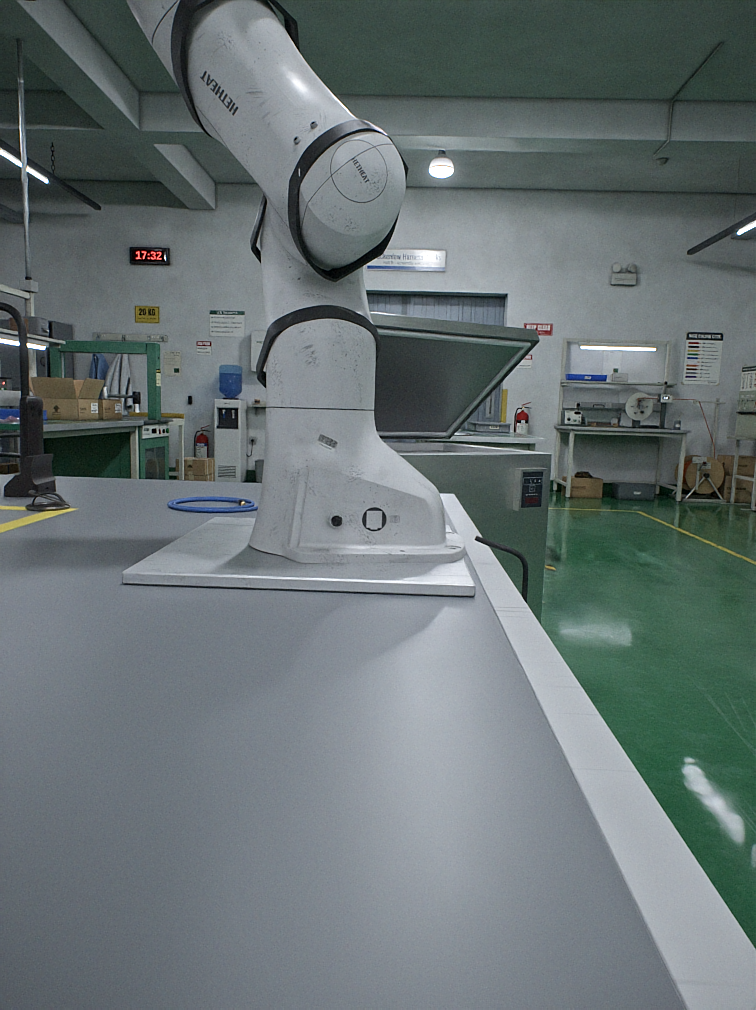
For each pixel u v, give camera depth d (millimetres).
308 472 644
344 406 657
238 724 335
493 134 5621
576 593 3616
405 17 4479
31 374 4596
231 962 192
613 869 237
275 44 595
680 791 1731
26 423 1070
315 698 368
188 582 580
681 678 2482
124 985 184
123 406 8081
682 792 1727
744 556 4732
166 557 637
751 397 7204
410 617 516
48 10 4239
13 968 188
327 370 647
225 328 8171
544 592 3617
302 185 564
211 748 311
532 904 218
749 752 1945
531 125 5601
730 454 8161
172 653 427
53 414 4203
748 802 1691
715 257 7864
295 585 578
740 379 8039
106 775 286
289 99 586
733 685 2431
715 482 7723
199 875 227
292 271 688
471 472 2463
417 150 6770
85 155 7192
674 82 5237
